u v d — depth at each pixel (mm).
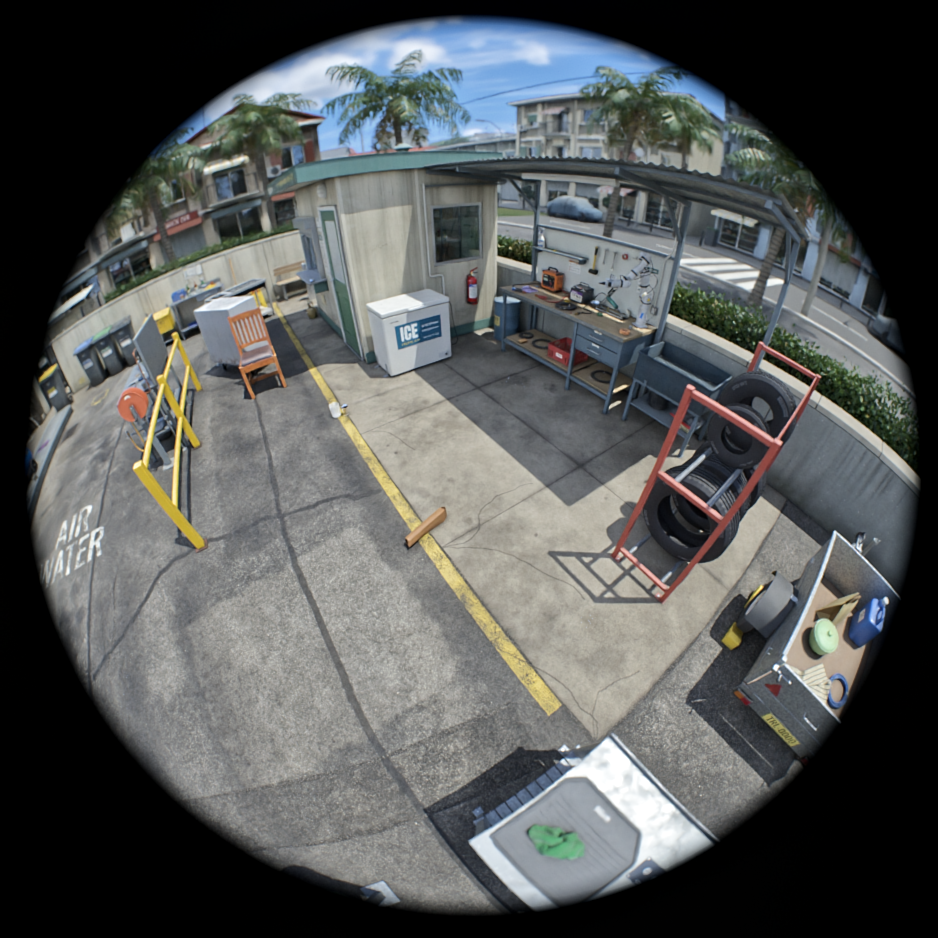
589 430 3495
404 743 1599
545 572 2371
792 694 1143
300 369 4634
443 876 1052
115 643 1762
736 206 1939
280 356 5004
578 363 4068
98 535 2490
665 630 2007
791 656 1470
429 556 2486
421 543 2568
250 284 5837
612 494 2870
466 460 3203
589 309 3616
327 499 2887
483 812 1324
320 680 1834
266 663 1877
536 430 3503
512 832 807
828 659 1378
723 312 3093
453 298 4795
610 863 674
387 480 3040
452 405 3845
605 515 2713
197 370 4951
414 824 1273
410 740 1612
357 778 1437
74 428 4031
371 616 2153
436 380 4246
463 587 2303
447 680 1865
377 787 1410
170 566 2336
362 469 3145
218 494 2930
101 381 5206
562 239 3762
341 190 3124
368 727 1653
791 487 2668
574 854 704
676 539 2379
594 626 2071
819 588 1746
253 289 5925
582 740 1583
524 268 4590
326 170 2828
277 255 6826
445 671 1904
